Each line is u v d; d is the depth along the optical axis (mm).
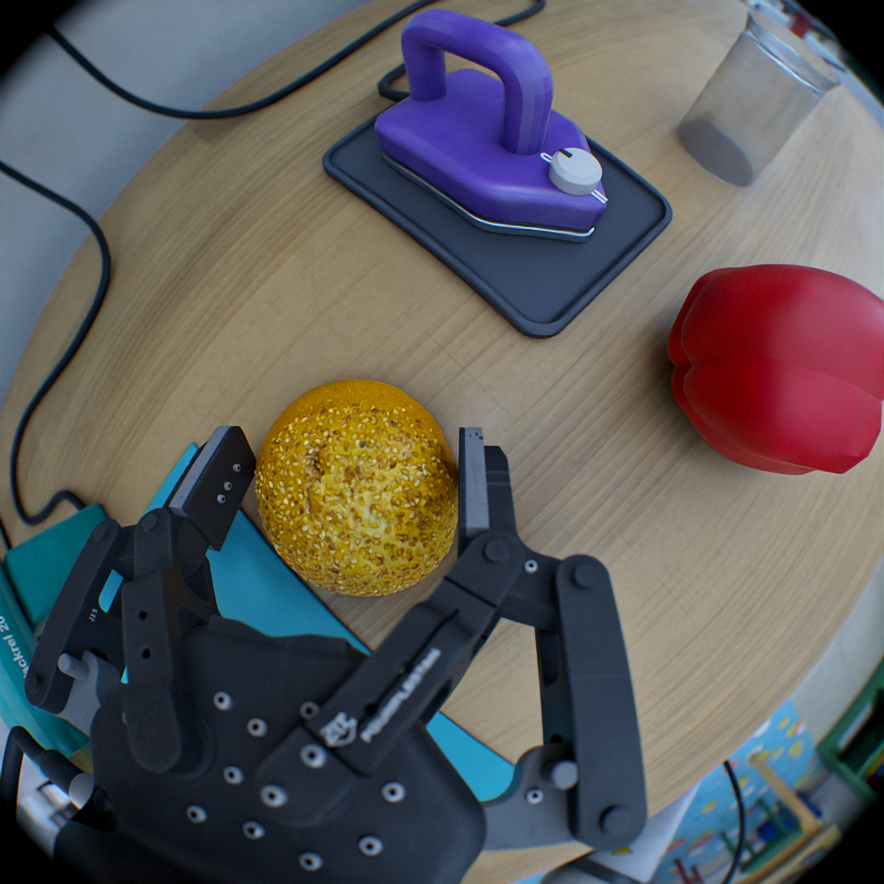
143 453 147
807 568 116
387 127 110
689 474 125
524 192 105
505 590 67
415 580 111
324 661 58
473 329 134
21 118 59
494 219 122
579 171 95
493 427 133
